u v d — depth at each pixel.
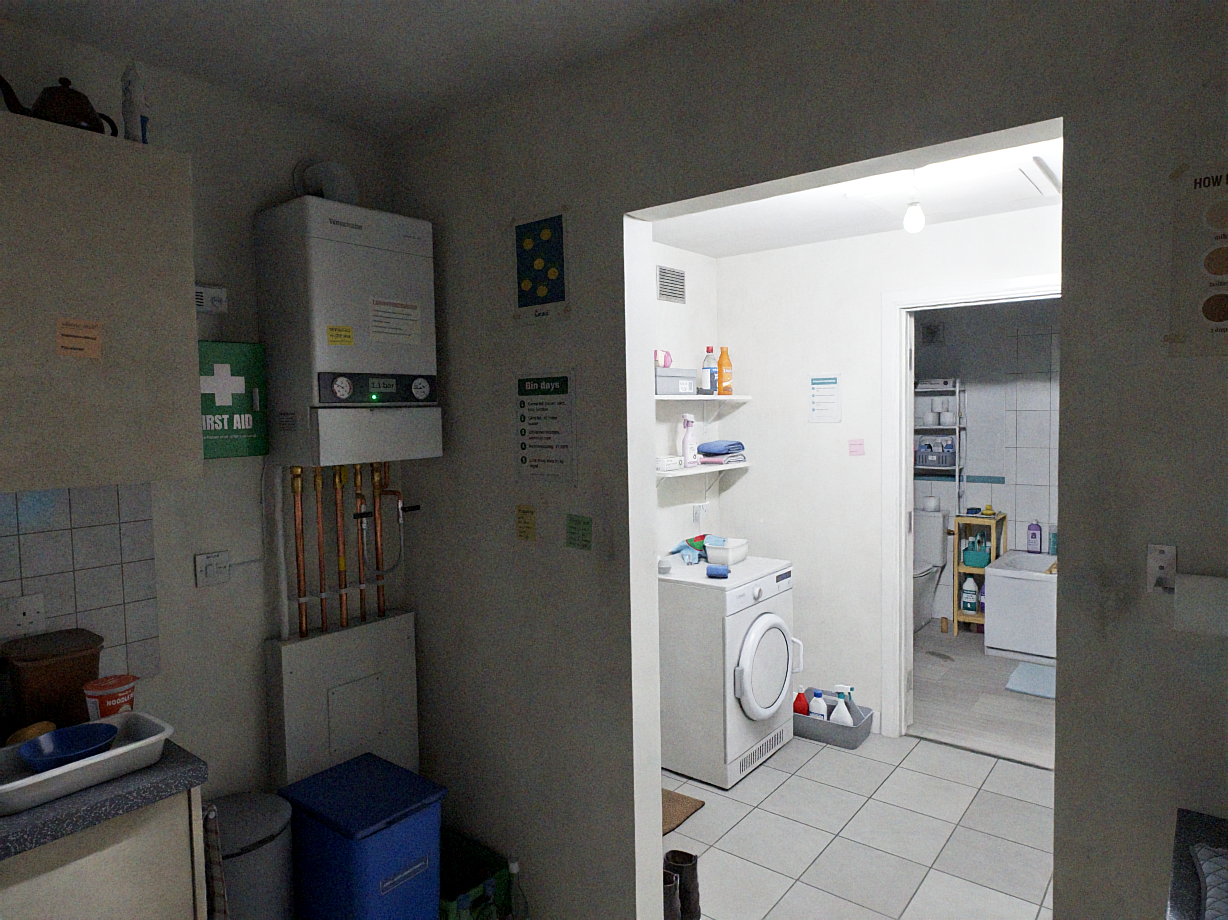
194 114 1.992
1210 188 1.181
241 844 1.775
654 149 1.820
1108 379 1.278
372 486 2.432
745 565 3.433
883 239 3.492
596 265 1.950
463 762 2.395
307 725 2.165
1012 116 1.345
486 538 2.270
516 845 2.263
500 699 2.271
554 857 2.165
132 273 1.602
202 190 2.012
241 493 2.107
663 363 3.412
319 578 2.295
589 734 2.055
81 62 1.794
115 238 1.576
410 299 2.187
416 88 2.079
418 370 2.213
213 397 1.937
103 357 1.563
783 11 1.599
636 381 1.942
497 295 2.183
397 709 2.403
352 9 1.666
